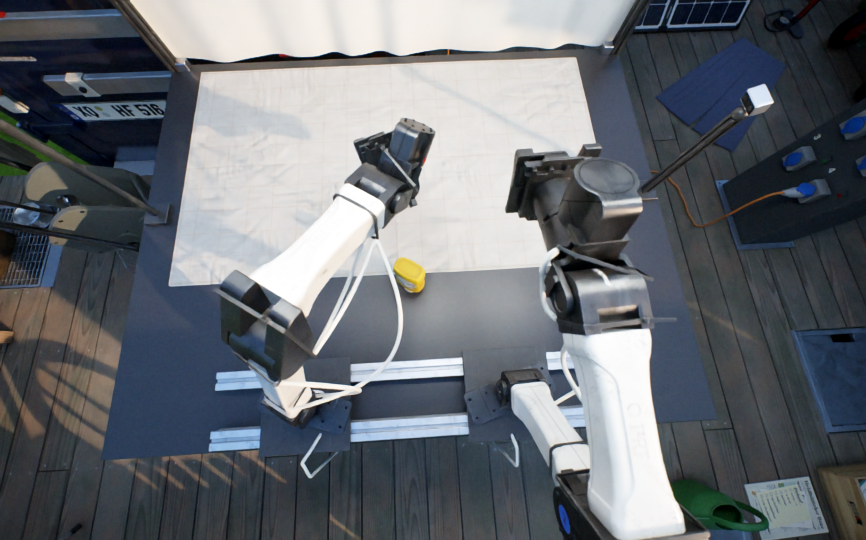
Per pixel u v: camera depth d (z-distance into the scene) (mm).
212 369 778
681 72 2129
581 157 378
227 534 1436
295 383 411
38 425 1544
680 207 1871
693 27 2197
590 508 323
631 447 288
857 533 1390
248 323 372
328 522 1451
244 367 779
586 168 303
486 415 703
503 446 1535
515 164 400
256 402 759
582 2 928
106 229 1172
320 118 967
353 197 425
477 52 2160
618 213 278
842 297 1738
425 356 789
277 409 558
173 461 1508
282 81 1002
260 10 906
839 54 2180
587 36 1024
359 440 702
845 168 1355
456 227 878
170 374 774
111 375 1606
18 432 1535
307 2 886
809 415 1581
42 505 1457
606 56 1039
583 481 396
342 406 705
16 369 1609
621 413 292
